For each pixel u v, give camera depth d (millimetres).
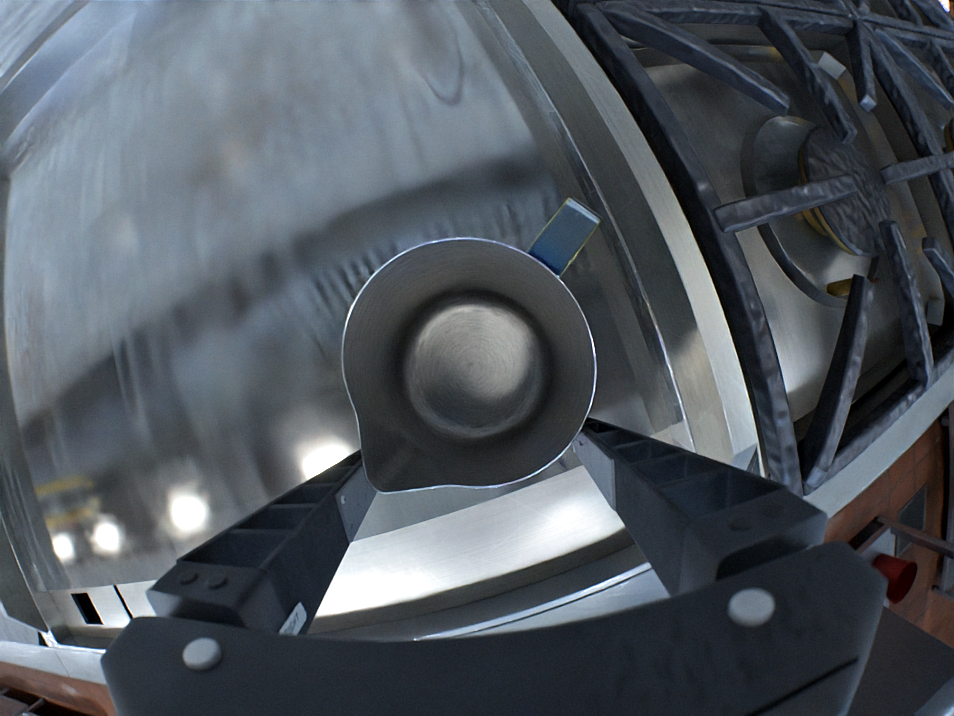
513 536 252
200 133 241
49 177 247
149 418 240
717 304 174
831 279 263
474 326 234
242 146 239
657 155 219
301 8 240
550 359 226
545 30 176
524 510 252
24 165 249
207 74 241
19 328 247
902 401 190
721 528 54
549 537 252
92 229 243
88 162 245
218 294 239
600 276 234
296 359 237
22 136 251
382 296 149
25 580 235
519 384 234
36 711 1198
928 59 198
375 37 238
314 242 238
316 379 237
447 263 156
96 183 244
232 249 239
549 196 234
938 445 1070
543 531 252
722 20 206
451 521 253
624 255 225
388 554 254
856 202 207
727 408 173
